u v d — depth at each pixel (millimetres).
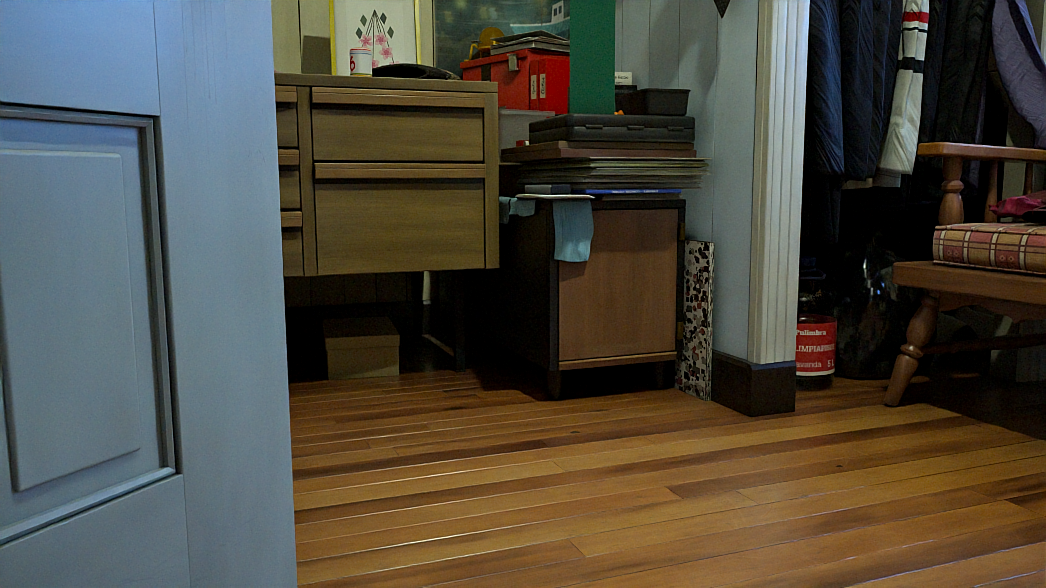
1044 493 1309
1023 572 1045
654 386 1987
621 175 1785
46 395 675
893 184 1996
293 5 2468
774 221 1701
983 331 2269
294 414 1783
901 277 1777
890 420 1716
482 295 2259
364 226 1891
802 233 1868
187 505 809
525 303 1950
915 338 1774
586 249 1801
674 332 1932
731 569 1057
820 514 1231
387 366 2131
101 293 717
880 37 1834
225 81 826
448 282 2580
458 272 2140
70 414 696
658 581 1026
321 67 2520
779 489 1333
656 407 1824
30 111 646
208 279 819
